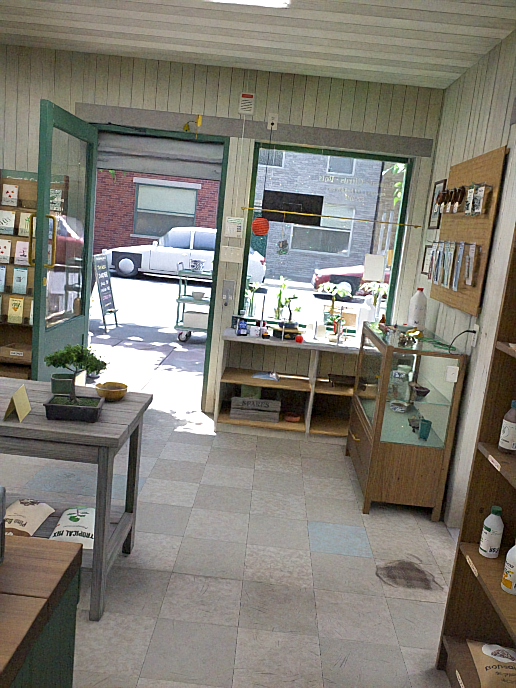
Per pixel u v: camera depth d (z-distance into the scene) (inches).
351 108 169.51
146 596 92.79
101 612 86.71
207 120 171.32
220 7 123.48
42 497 104.47
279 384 168.46
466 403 123.16
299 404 185.97
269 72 168.79
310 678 79.24
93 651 79.95
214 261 178.72
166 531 112.90
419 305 147.10
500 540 75.96
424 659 85.26
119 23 140.60
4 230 173.64
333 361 183.17
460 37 126.05
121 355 252.29
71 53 169.42
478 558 75.85
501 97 122.09
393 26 123.82
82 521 94.00
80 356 83.90
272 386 167.37
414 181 172.56
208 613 90.29
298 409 185.63
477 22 116.92
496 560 75.83
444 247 148.01
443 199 143.88
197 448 156.45
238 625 88.31
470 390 121.27
